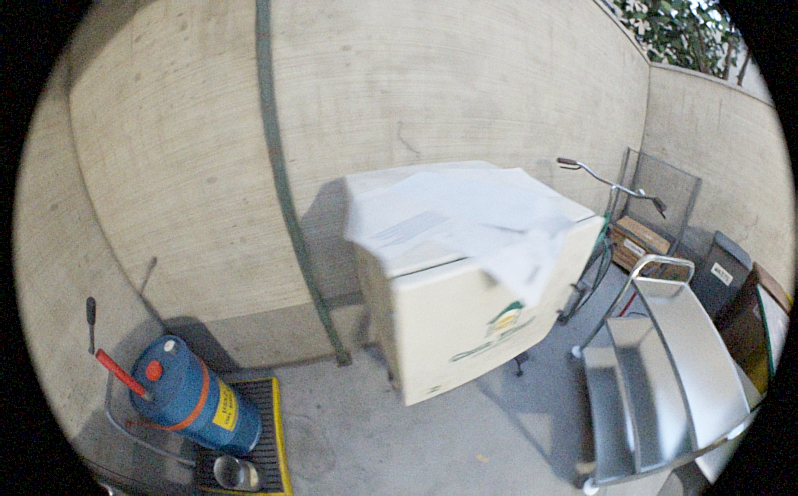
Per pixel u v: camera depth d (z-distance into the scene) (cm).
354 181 53.4
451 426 89.9
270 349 109.7
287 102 59.8
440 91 75.2
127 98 29.2
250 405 80.6
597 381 79.7
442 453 77.7
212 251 72.7
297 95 59.9
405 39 60.7
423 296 25.1
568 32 71.8
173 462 33.5
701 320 38.6
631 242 157.7
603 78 94.8
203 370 57.7
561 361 112.0
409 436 86.6
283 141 65.9
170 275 67.6
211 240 70.6
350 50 57.6
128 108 31.4
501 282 29.8
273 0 38.1
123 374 25.3
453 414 95.7
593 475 42.3
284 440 78.3
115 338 38.0
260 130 60.9
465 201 40.7
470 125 86.5
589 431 68.6
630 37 78.4
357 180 54.0
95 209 36.2
